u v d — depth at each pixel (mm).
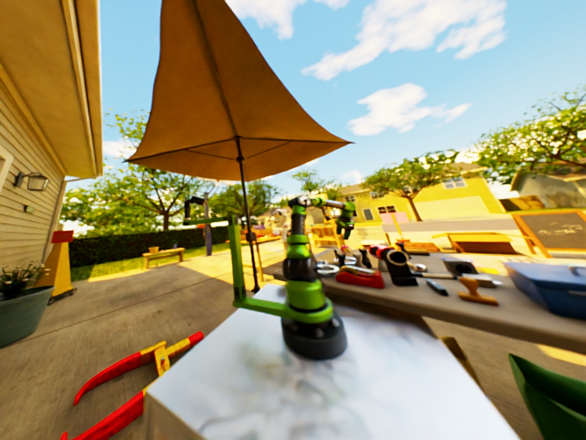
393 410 240
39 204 2325
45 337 1319
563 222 2072
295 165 2156
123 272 3438
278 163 2177
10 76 1361
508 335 320
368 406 247
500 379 710
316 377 300
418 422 224
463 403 241
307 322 374
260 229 3145
